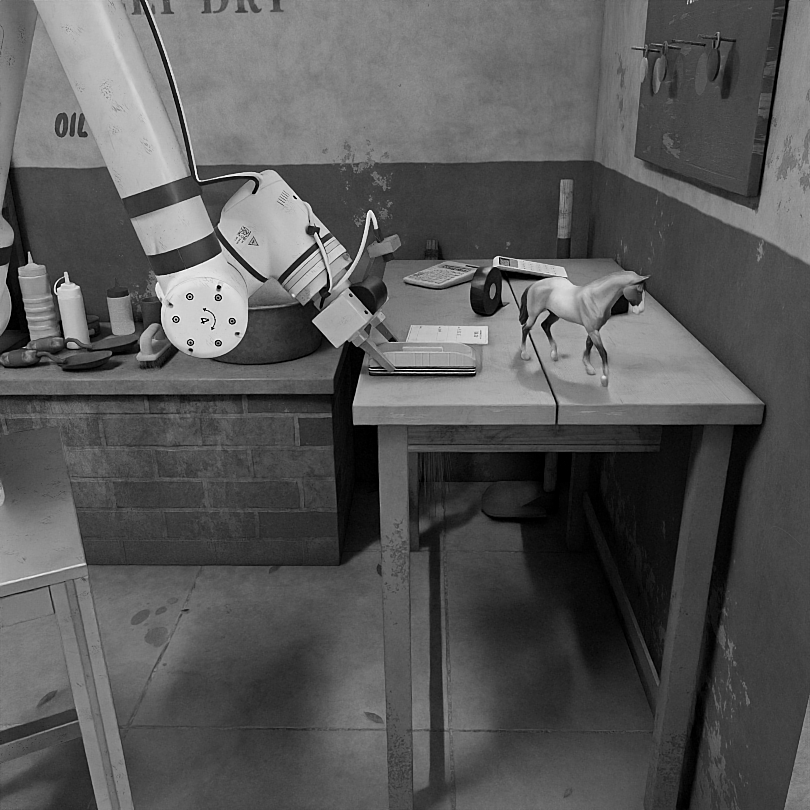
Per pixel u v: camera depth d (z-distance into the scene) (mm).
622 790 1368
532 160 2075
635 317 1372
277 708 1560
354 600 1883
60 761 1445
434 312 1420
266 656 1703
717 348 1178
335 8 1954
